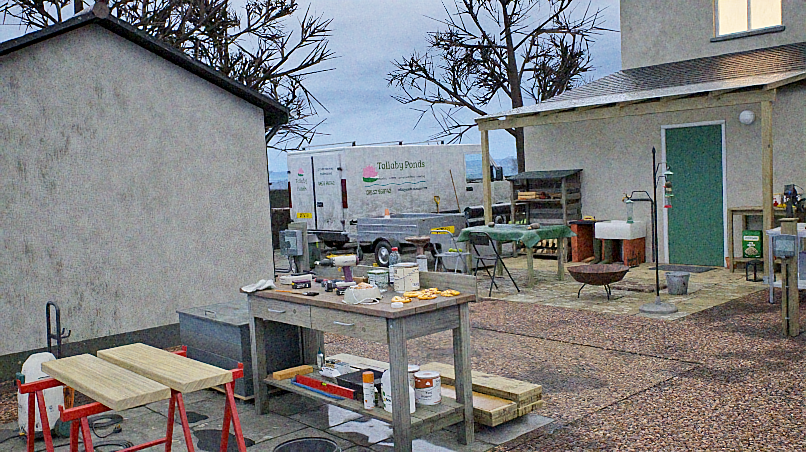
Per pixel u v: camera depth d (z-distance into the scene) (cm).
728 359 570.3
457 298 410.0
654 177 756.3
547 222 1263.4
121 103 685.9
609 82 1365.4
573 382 533.8
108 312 681.9
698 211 1064.1
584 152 1196.4
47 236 645.6
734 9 1359.5
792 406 458.7
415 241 1046.8
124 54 686.9
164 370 331.7
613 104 1136.2
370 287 416.8
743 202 1014.9
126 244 691.7
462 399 420.7
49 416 467.4
